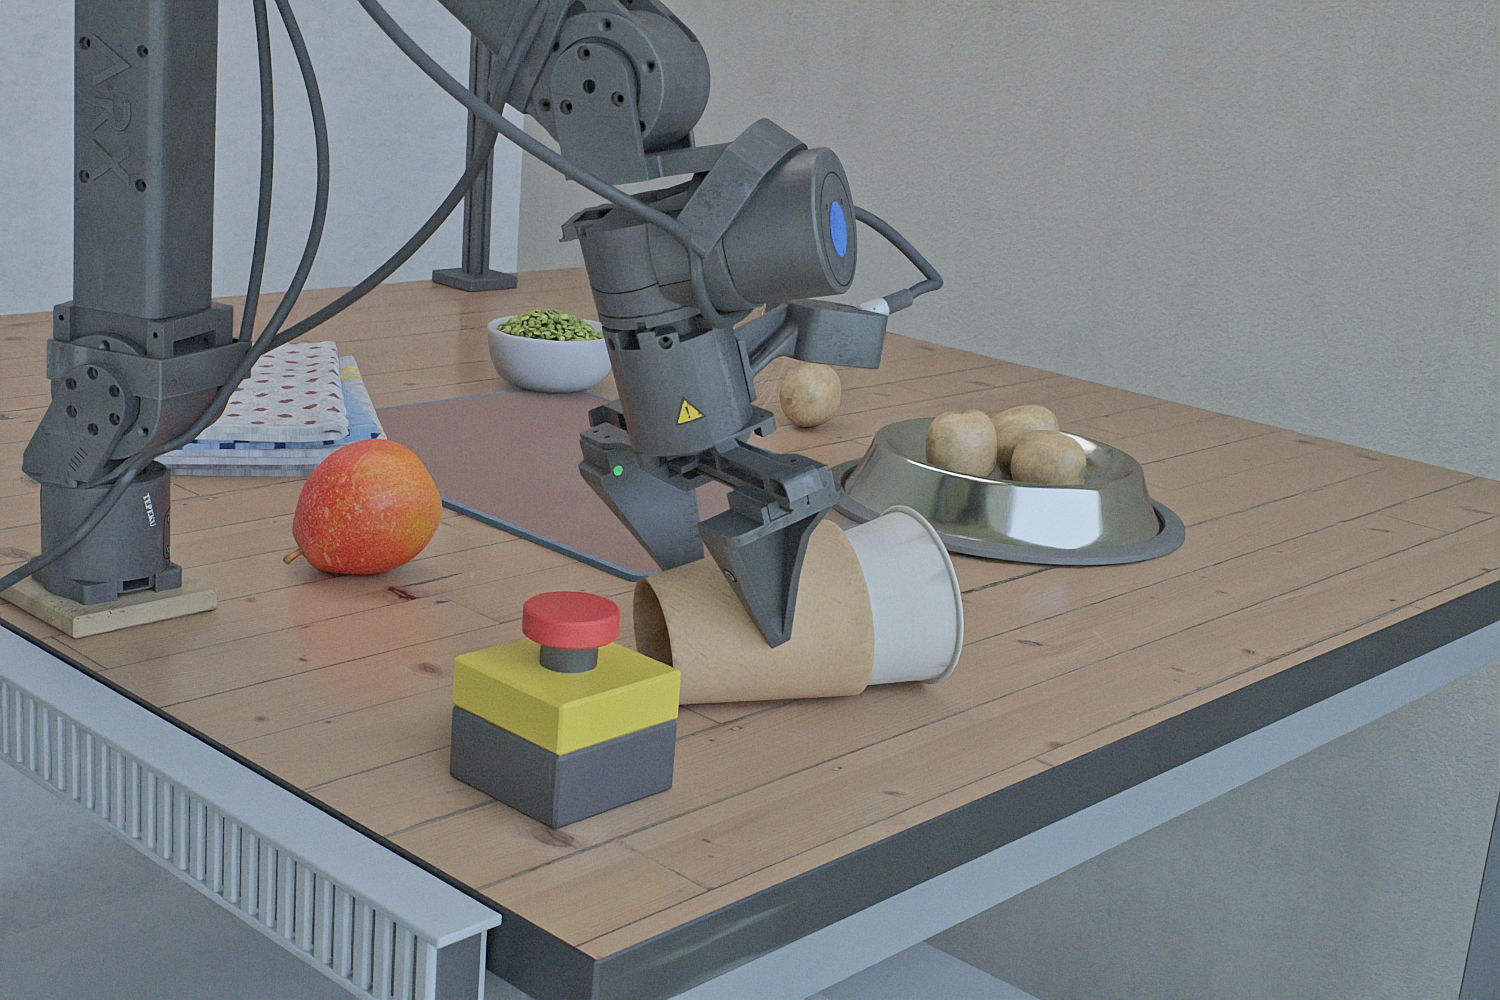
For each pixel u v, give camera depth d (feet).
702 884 2.519
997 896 3.014
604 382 5.201
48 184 6.456
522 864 2.533
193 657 3.122
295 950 2.572
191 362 3.129
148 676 3.034
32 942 5.832
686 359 2.844
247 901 2.641
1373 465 4.993
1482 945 4.986
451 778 2.765
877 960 2.814
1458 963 5.802
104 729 2.857
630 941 2.364
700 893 2.495
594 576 3.662
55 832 7.078
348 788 2.708
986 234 6.503
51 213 6.488
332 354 4.721
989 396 5.411
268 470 4.114
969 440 4.280
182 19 2.991
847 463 4.481
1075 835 3.143
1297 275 5.803
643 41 2.703
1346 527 4.408
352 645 3.226
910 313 6.759
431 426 4.564
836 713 3.109
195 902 6.133
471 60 6.188
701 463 2.964
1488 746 5.639
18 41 6.265
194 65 3.041
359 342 5.429
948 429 4.284
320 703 2.985
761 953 2.550
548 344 4.866
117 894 7.343
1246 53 5.803
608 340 2.884
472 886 2.465
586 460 3.174
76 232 3.076
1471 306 5.478
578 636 2.653
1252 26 5.778
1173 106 5.984
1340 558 4.168
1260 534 4.297
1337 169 5.673
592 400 4.937
